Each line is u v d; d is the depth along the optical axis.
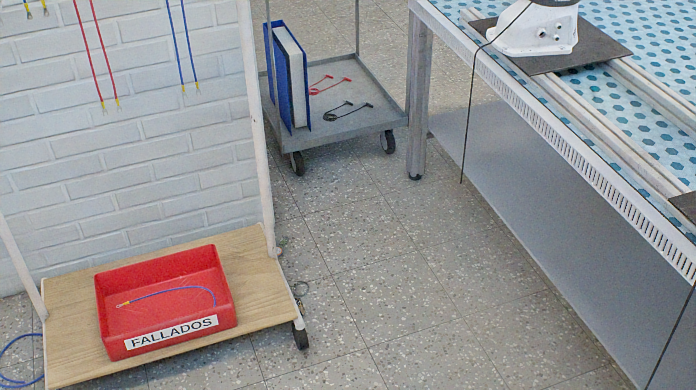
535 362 1.837
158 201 2.050
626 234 1.879
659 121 1.440
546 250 1.838
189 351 1.892
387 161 2.553
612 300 1.694
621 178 1.297
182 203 2.087
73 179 1.899
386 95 2.615
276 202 2.383
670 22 1.808
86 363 1.714
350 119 2.507
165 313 1.834
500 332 1.920
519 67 1.541
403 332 1.929
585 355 1.850
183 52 1.789
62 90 1.730
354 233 2.252
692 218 1.131
